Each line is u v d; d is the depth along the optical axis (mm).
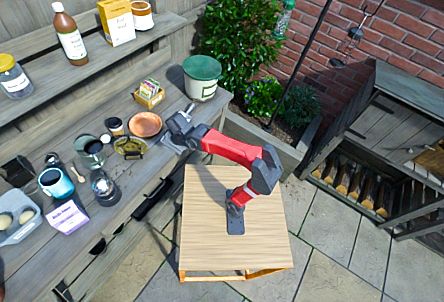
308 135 1907
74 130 1072
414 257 1827
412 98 1145
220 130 1617
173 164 1141
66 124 1056
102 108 1174
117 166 999
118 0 883
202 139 683
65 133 1055
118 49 970
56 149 1001
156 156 1058
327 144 1683
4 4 728
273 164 646
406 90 1210
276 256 894
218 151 683
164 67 1435
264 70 2133
